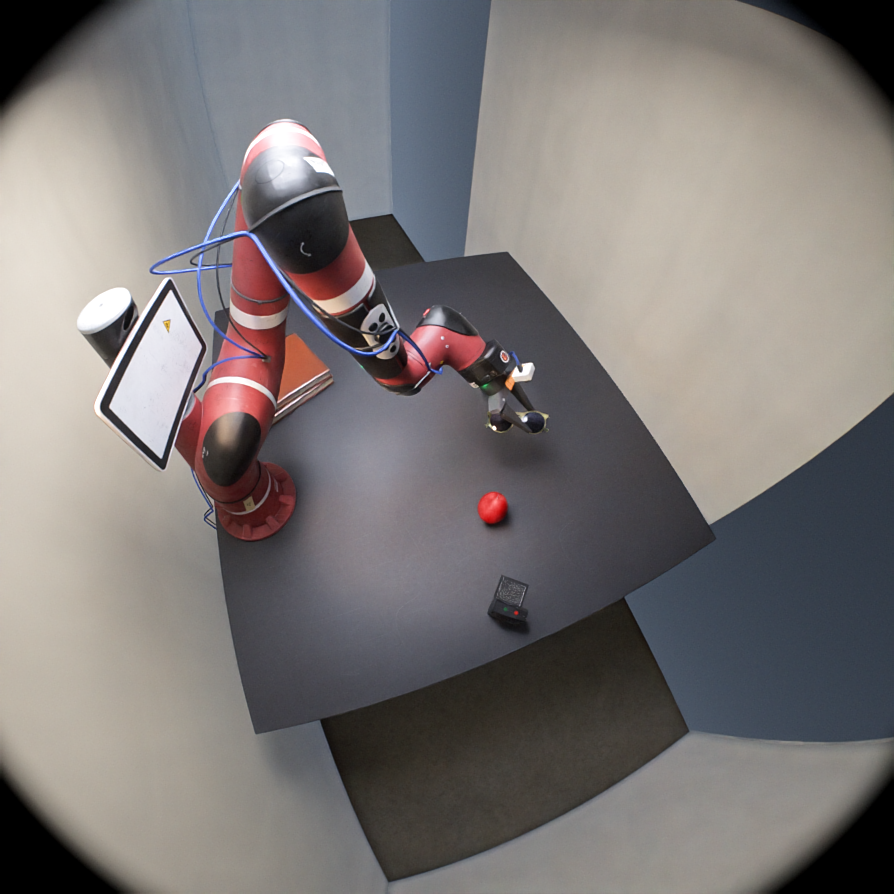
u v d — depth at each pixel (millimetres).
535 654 1507
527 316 1279
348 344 512
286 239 324
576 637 1550
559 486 937
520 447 991
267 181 285
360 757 1233
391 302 1275
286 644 698
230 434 553
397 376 619
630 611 1616
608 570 825
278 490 843
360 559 811
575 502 915
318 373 1009
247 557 788
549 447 997
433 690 1408
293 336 1083
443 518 876
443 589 788
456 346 703
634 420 1066
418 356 675
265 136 331
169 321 470
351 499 886
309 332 1178
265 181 286
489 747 1286
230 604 727
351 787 1158
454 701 1387
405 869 968
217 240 318
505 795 1172
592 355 1199
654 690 1410
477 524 873
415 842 1043
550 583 805
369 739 1278
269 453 935
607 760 1246
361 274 418
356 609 752
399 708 1358
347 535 838
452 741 1295
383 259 2976
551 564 829
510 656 1500
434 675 690
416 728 1317
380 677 681
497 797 1167
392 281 1344
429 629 741
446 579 800
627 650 1516
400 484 915
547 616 766
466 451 975
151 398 435
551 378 1129
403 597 774
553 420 1045
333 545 823
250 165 310
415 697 1388
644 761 1232
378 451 960
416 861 993
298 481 900
